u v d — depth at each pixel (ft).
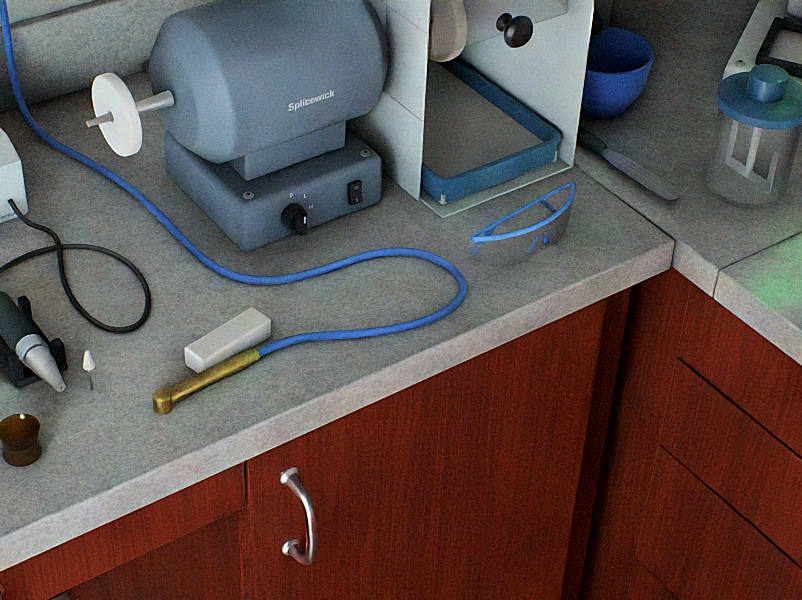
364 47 4.884
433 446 5.110
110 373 4.538
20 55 5.505
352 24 4.864
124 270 4.919
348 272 4.958
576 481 5.810
